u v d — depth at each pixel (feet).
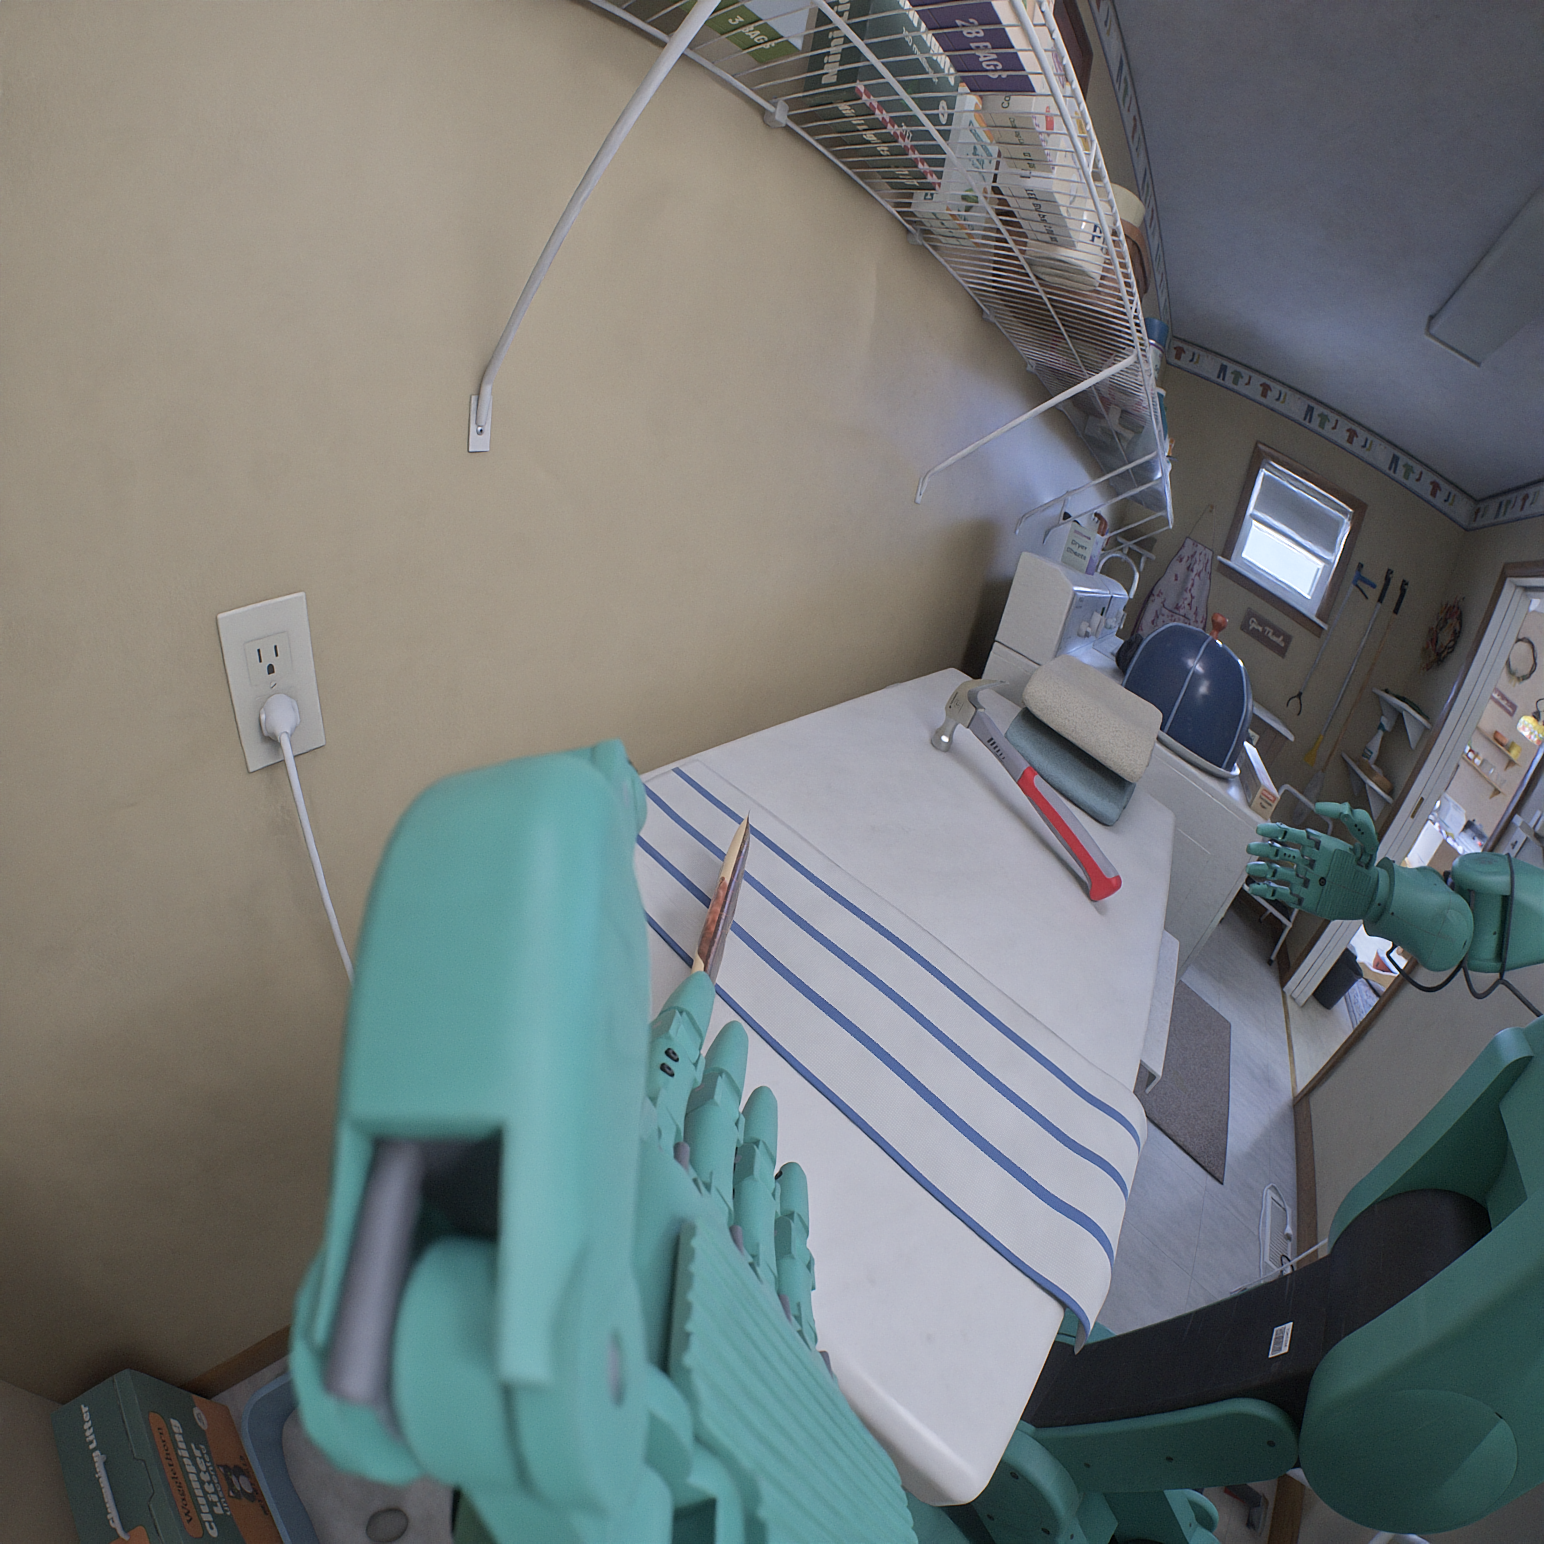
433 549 1.279
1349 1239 0.688
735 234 1.330
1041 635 3.364
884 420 2.298
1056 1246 0.895
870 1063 1.200
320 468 0.965
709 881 1.552
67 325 0.411
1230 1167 3.998
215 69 0.338
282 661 1.091
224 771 1.093
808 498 2.218
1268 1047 5.362
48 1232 0.905
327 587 1.115
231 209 0.529
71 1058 0.920
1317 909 1.308
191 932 1.157
